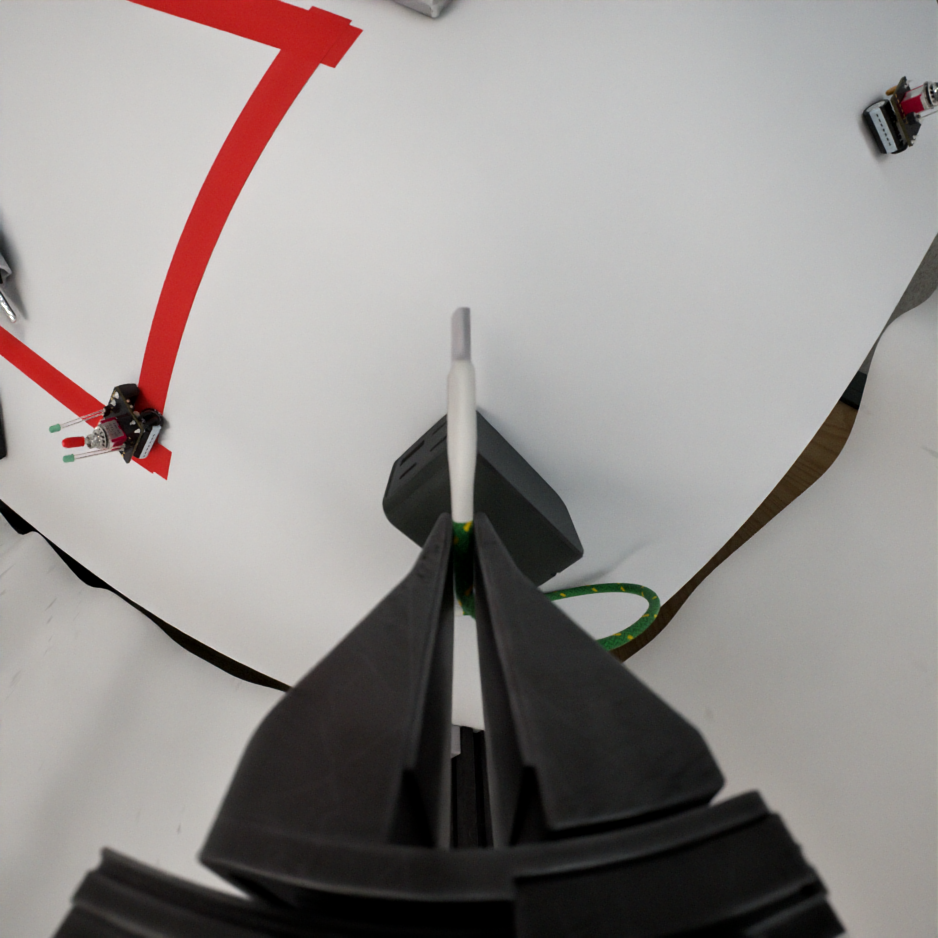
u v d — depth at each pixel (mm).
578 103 97
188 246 113
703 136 100
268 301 128
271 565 188
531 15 79
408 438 157
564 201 116
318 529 177
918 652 82
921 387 110
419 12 77
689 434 161
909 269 114
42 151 77
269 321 132
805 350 141
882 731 77
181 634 526
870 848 55
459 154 108
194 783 160
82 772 110
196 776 165
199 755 178
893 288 121
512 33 83
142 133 86
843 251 116
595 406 154
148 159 92
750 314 134
